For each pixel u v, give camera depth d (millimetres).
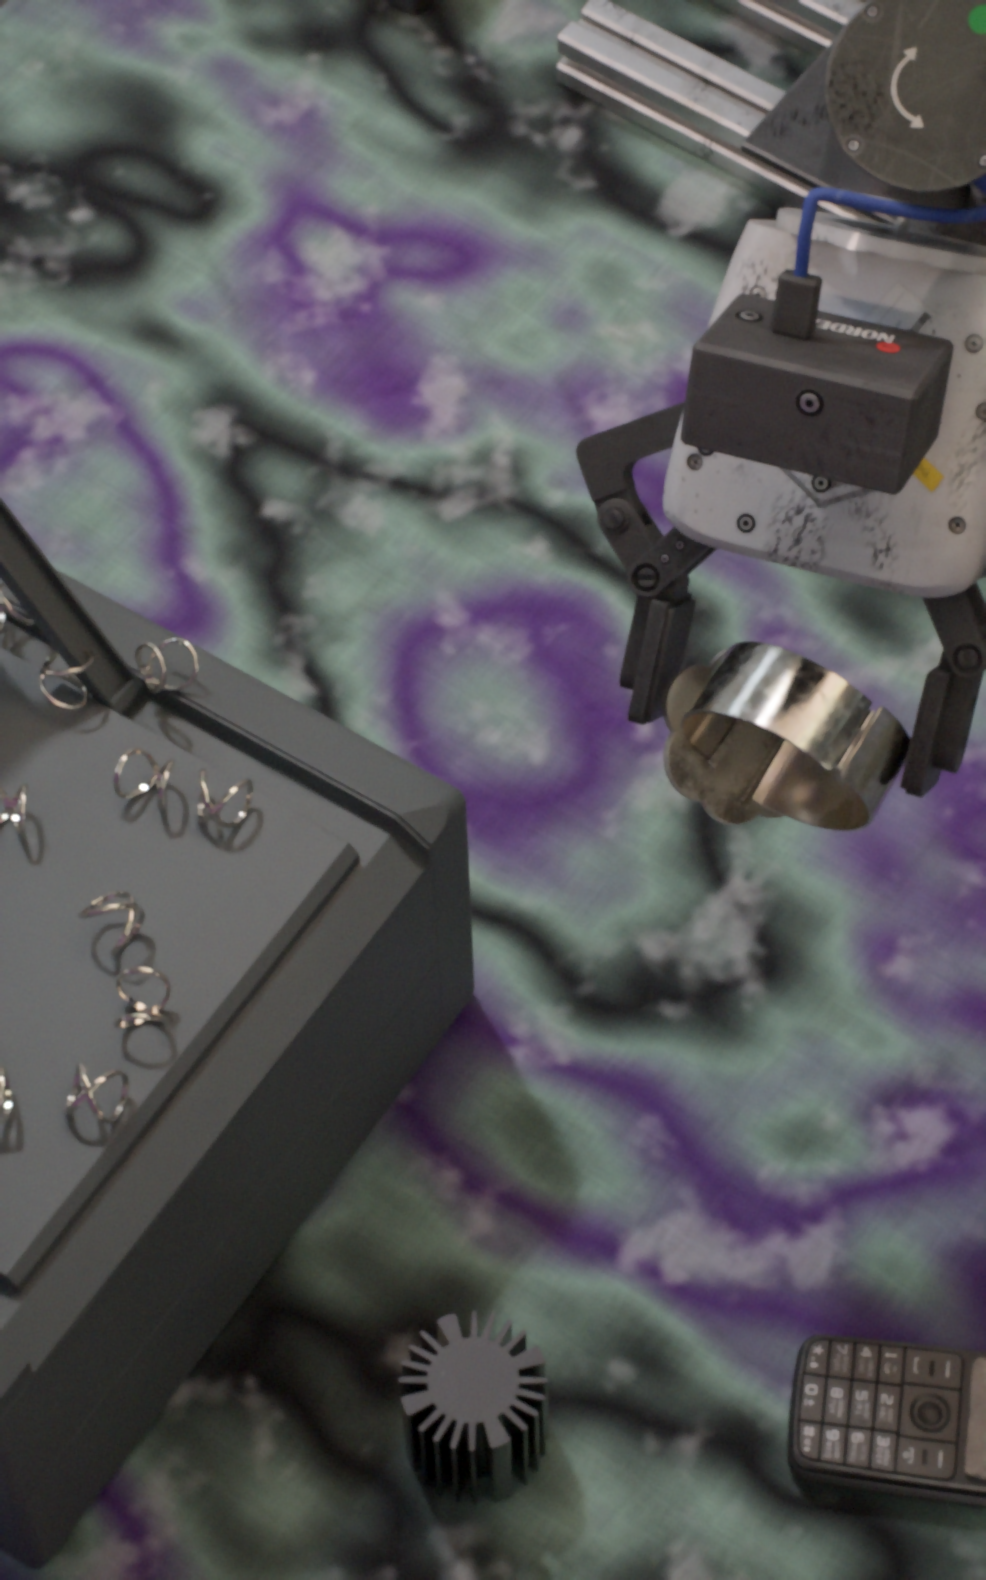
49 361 1525
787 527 1105
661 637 1137
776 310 1041
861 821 1137
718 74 1564
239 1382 1282
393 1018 1283
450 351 1525
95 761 1238
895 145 1024
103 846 1220
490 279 1546
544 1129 1333
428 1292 1299
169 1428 1273
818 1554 1246
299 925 1207
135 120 1595
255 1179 1237
